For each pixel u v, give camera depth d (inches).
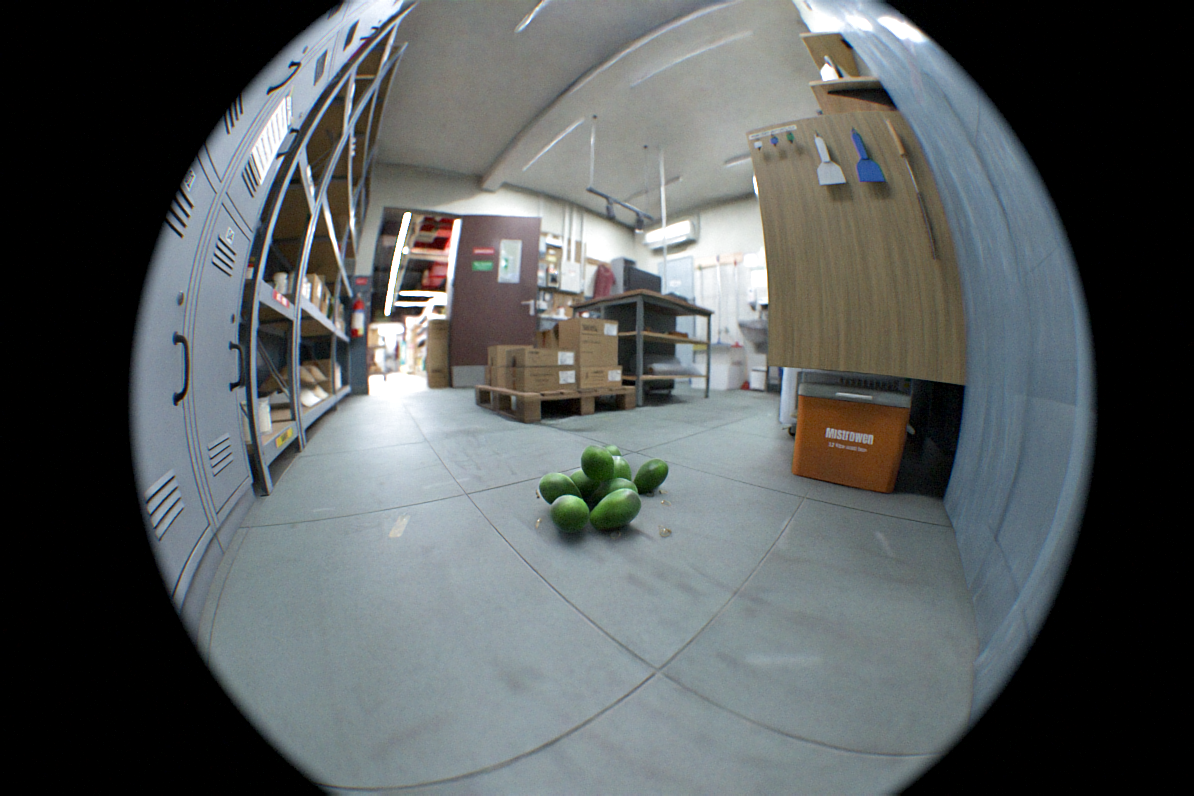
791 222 25.05
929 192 12.10
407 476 26.74
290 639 4.50
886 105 11.27
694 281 167.24
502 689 7.23
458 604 11.55
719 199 144.67
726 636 10.18
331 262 52.96
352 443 35.39
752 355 146.73
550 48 43.85
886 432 21.24
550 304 151.33
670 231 165.38
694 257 164.83
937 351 15.94
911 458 29.75
